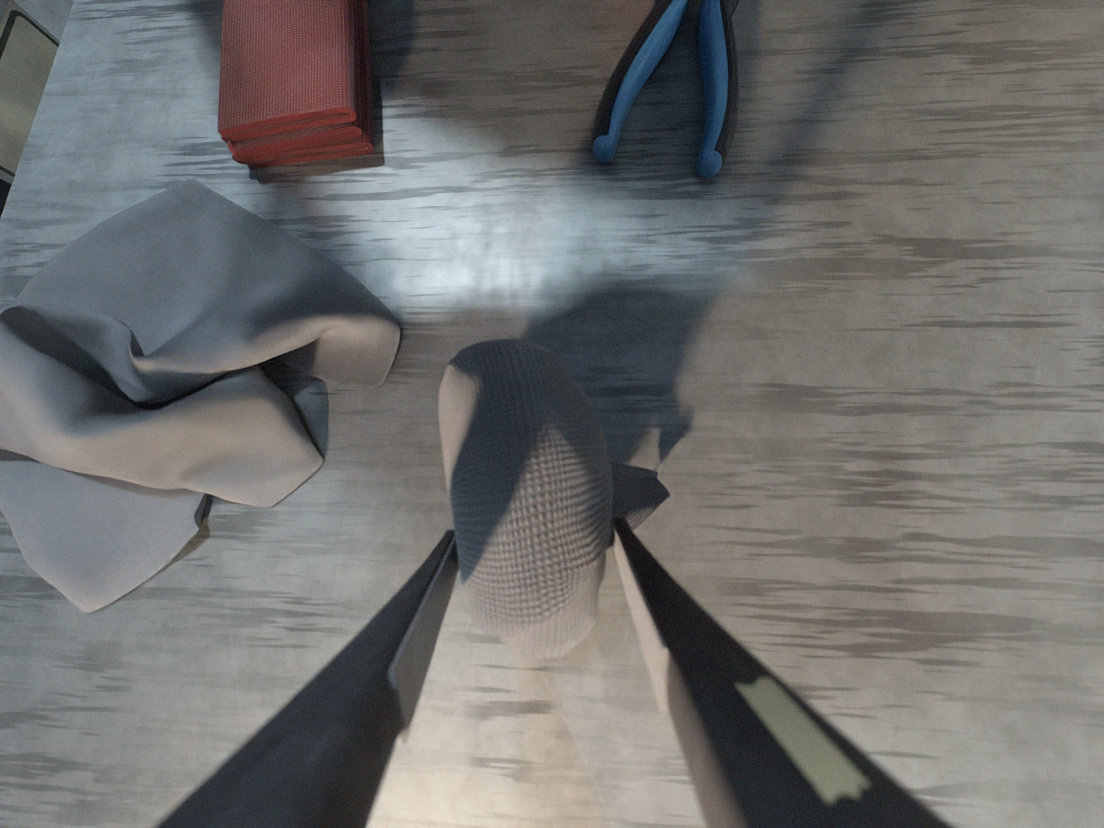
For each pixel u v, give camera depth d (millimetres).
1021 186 183
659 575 94
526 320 187
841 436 166
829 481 163
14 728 166
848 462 164
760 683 62
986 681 145
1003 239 178
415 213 203
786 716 57
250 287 197
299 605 168
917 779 141
